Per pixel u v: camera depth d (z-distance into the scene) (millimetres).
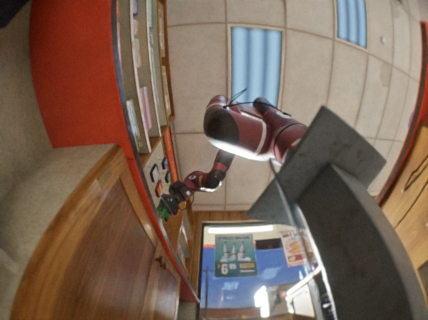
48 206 203
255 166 2230
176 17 1260
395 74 1305
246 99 1742
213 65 1555
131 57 661
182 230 1578
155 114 1040
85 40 249
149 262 513
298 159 243
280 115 510
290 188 275
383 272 93
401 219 416
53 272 136
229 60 1512
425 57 186
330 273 161
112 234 331
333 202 210
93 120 362
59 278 143
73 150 381
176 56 1497
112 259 309
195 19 1281
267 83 1634
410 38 853
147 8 673
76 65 279
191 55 1495
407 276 68
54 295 117
